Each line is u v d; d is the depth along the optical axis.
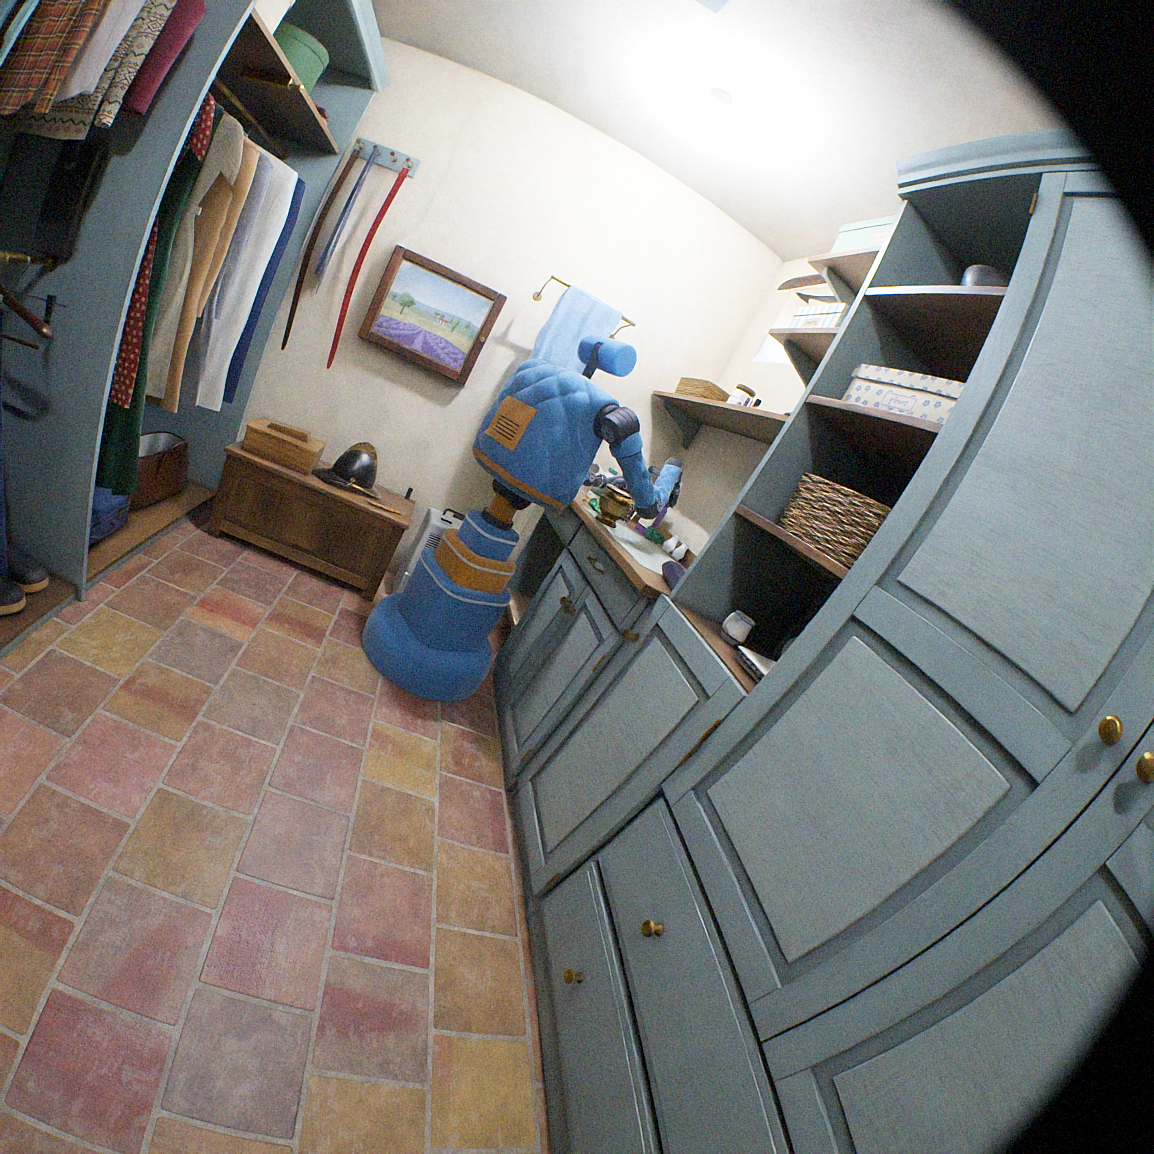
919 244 0.698
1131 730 0.202
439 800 1.421
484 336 1.957
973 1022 0.235
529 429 1.437
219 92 1.157
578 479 1.528
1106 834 0.195
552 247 1.816
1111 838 0.187
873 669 0.584
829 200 1.148
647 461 2.285
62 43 0.369
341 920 0.974
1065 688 0.300
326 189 1.663
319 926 0.940
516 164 1.637
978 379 0.483
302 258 1.839
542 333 1.800
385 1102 0.666
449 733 1.710
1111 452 0.264
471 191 1.703
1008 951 0.248
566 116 1.513
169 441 2.125
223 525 2.056
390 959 0.940
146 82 0.611
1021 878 0.273
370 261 1.854
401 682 1.791
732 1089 0.447
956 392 0.582
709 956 0.625
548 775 1.366
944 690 0.462
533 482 1.474
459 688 1.827
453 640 1.816
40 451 1.126
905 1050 0.287
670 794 0.887
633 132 1.436
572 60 1.133
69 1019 0.544
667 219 1.720
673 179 1.624
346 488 2.079
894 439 0.740
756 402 1.464
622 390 2.120
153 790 1.020
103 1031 0.561
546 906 1.087
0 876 0.669
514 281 1.895
